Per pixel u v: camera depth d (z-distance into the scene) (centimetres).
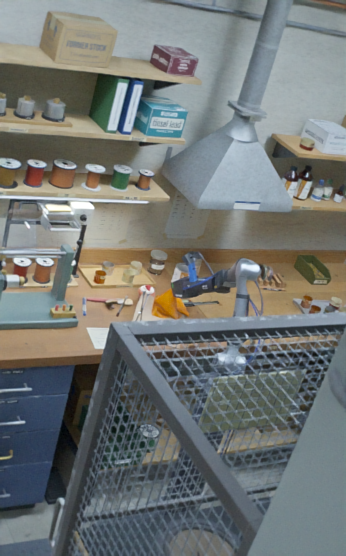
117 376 158.5
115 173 339.1
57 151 341.4
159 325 162.1
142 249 384.4
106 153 352.4
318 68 378.6
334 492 97.9
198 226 395.2
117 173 338.4
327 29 366.9
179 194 380.4
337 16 368.0
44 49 304.9
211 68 353.5
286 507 106.0
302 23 359.9
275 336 172.7
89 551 171.0
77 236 367.8
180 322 166.0
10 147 330.9
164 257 376.2
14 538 329.6
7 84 316.3
